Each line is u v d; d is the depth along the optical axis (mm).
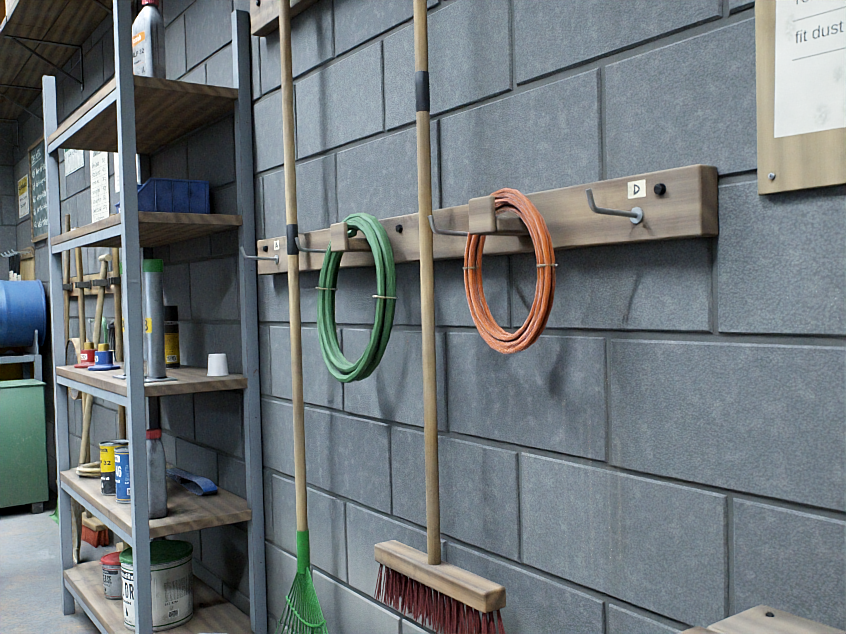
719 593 1064
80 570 2801
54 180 2790
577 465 1268
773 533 998
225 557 2511
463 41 1460
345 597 1894
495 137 1398
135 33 2162
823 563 947
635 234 1104
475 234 1240
